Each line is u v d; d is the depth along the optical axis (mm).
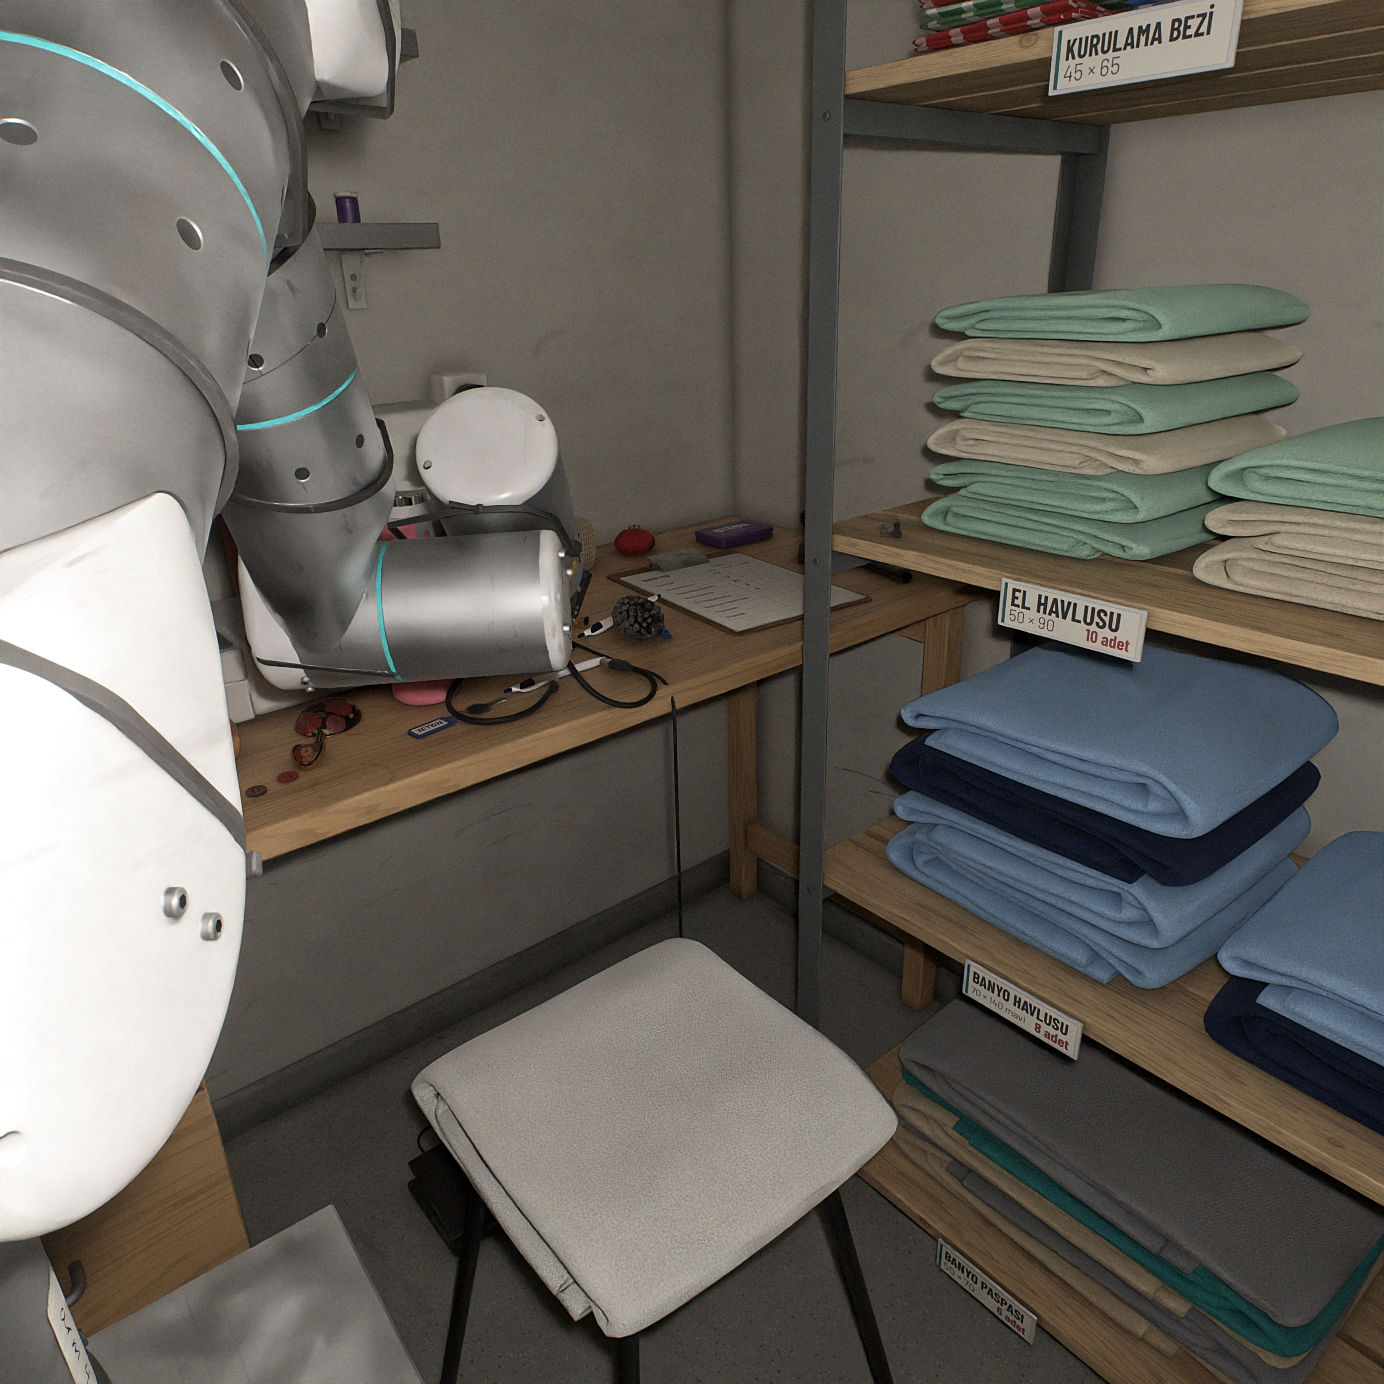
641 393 1583
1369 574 724
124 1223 848
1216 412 856
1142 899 906
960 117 960
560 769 1692
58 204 230
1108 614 784
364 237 1158
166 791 203
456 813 1580
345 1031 1561
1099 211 1137
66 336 218
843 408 1523
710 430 1695
